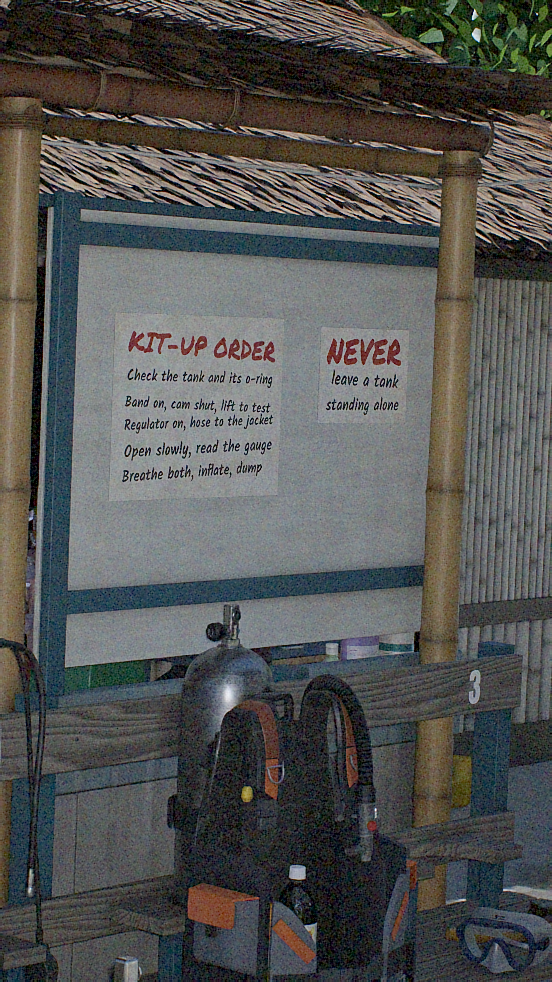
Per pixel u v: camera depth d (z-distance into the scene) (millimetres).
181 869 4806
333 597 5565
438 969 5026
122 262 5014
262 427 5352
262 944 4513
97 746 4729
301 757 4800
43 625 4916
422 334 5723
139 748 4811
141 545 5114
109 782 5059
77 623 4999
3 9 4429
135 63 4805
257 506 5360
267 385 5354
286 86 5019
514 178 9603
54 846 4961
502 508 9731
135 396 5068
